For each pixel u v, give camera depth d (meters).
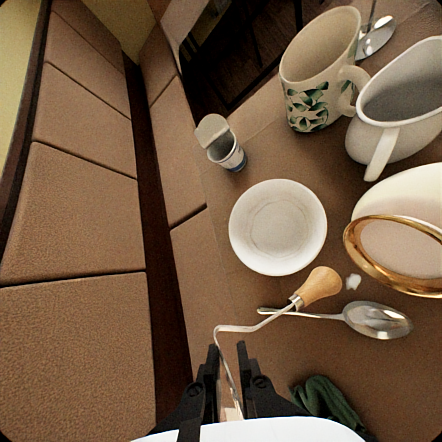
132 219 0.798
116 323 0.569
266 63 1.324
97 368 0.495
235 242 0.264
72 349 0.473
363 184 0.235
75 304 0.512
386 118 0.226
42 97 0.733
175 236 0.862
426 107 0.198
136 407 0.529
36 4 1.060
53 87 0.793
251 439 0.058
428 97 0.190
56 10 1.058
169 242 0.952
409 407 0.185
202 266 0.728
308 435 0.059
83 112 0.856
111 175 0.814
